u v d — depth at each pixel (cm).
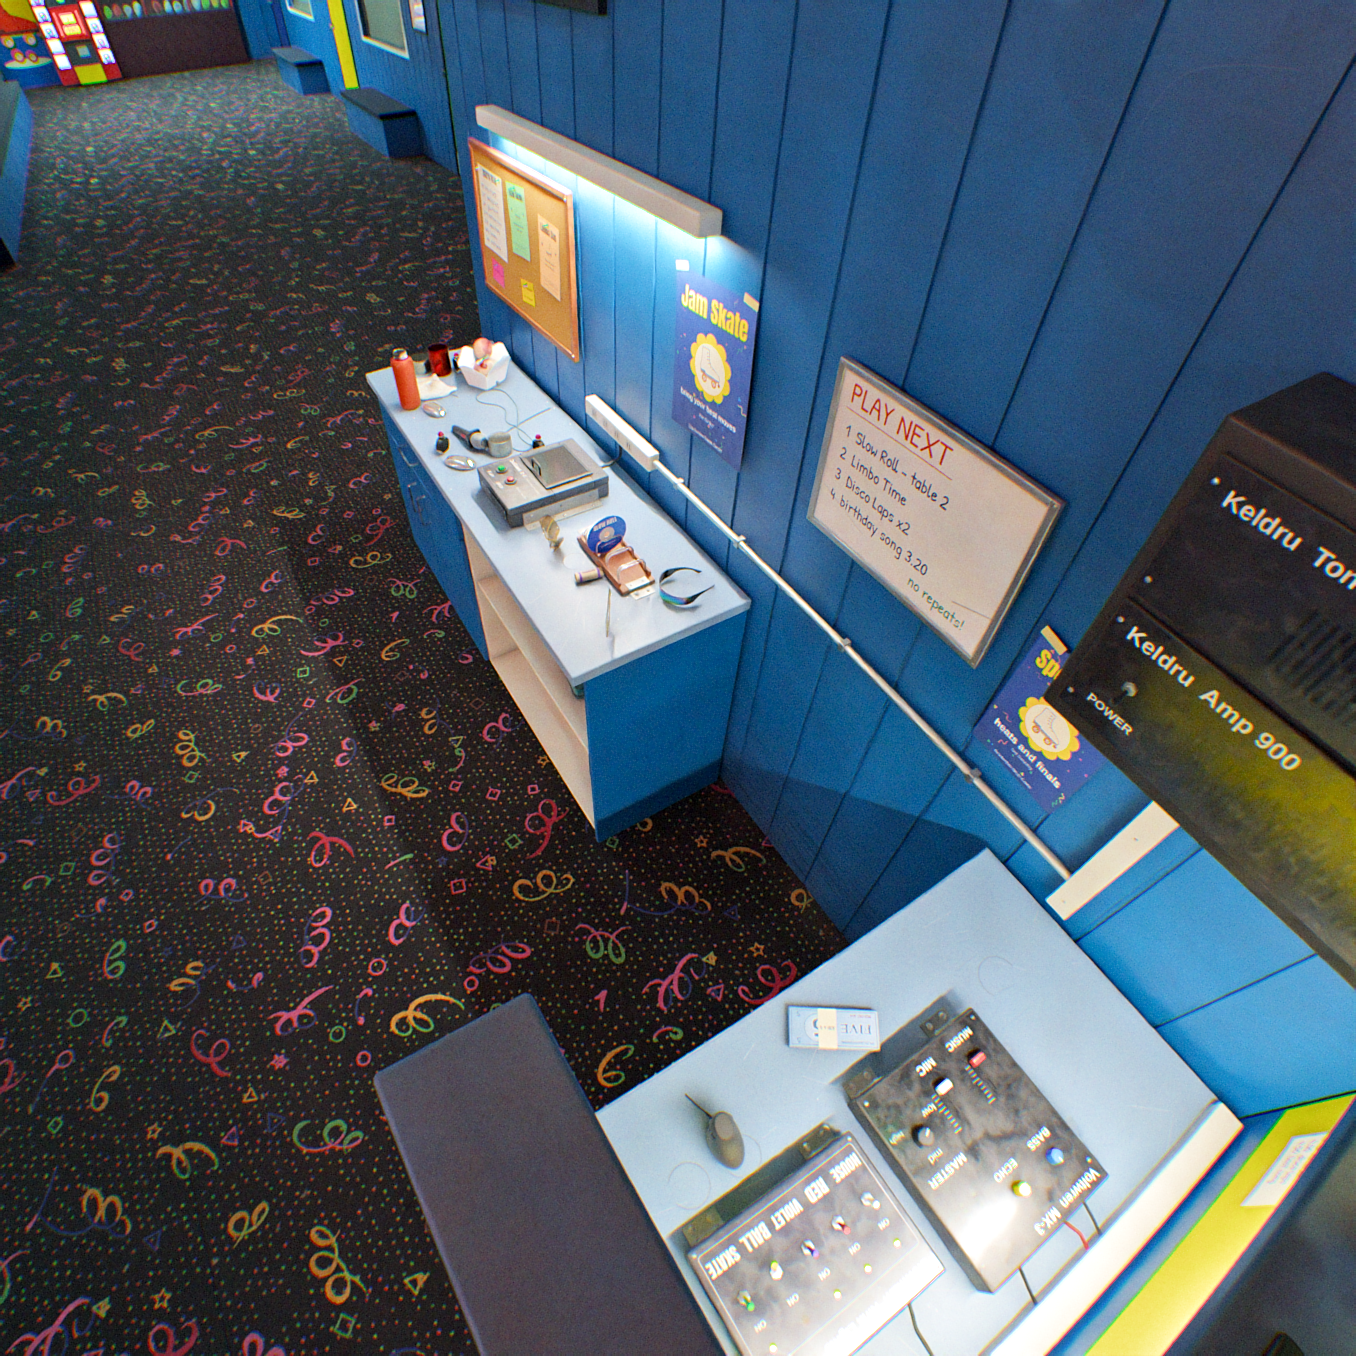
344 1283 161.7
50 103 1043.6
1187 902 108.5
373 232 610.9
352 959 214.0
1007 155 87.1
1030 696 120.7
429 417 242.7
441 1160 59.7
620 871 236.9
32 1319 151.6
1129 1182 105.3
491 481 207.0
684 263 154.8
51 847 231.2
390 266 557.5
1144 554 71.3
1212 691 69.5
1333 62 57.4
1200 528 64.4
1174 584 68.9
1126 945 123.2
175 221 639.6
